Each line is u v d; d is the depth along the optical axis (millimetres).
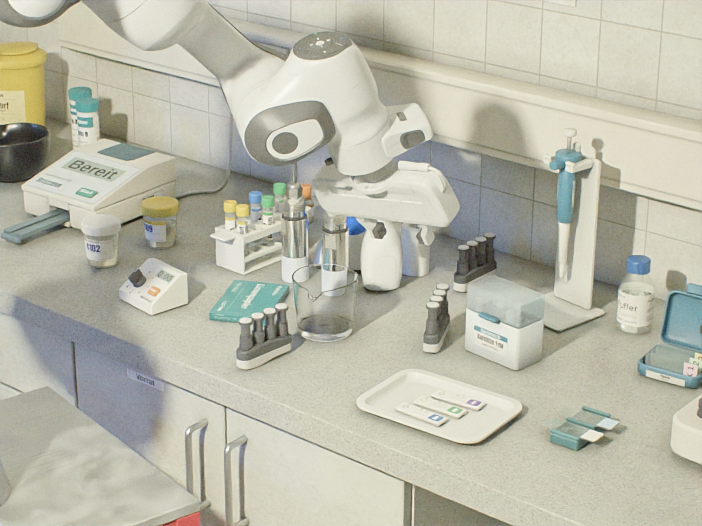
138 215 2685
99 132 2897
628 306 2271
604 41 2332
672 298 2213
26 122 2928
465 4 2475
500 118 2426
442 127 2504
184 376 2200
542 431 2019
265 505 2201
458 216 2608
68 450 2088
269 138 1964
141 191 2676
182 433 2274
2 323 2487
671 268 2371
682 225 2337
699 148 2218
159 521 1947
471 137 2473
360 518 2084
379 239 2386
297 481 2143
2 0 1700
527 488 1890
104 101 3099
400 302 2387
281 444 2143
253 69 2032
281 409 2090
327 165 2063
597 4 2321
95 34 2975
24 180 2874
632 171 2300
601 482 1903
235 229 2487
